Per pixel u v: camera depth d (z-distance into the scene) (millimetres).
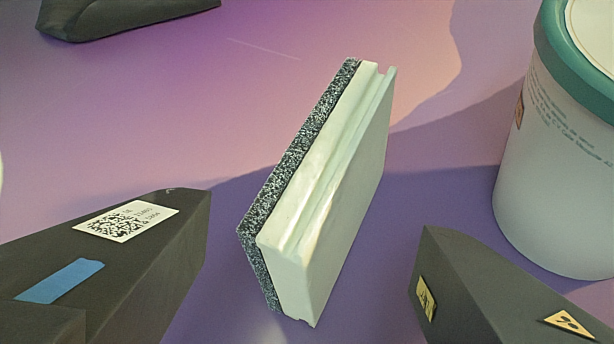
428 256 119
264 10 401
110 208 102
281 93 324
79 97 337
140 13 380
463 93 311
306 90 324
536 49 164
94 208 266
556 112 152
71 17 391
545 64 148
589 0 160
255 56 356
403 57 342
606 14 153
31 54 381
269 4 408
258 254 157
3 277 69
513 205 211
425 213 248
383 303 216
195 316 218
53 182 282
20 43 394
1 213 269
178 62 358
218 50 365
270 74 340
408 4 392
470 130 287
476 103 303
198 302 223
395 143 284
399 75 328
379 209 252
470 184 259
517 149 192
